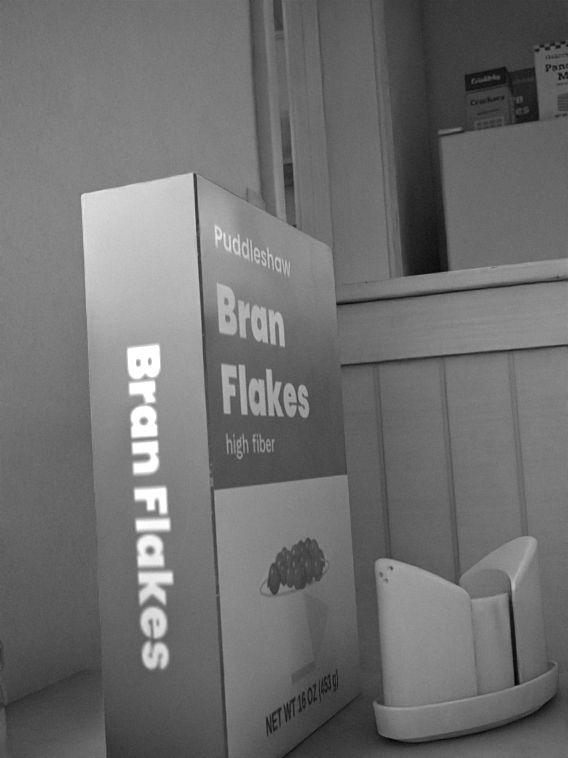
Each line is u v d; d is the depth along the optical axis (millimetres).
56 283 746
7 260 684
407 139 2579
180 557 441
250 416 482
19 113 716
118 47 890
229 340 467
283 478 515
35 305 714
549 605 1006
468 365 1047
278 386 520
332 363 607
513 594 537
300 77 2244
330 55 2225
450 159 2255
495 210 2216
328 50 2227
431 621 502
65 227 767
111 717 450
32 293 712
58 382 737
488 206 2221
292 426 534
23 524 675
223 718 428
